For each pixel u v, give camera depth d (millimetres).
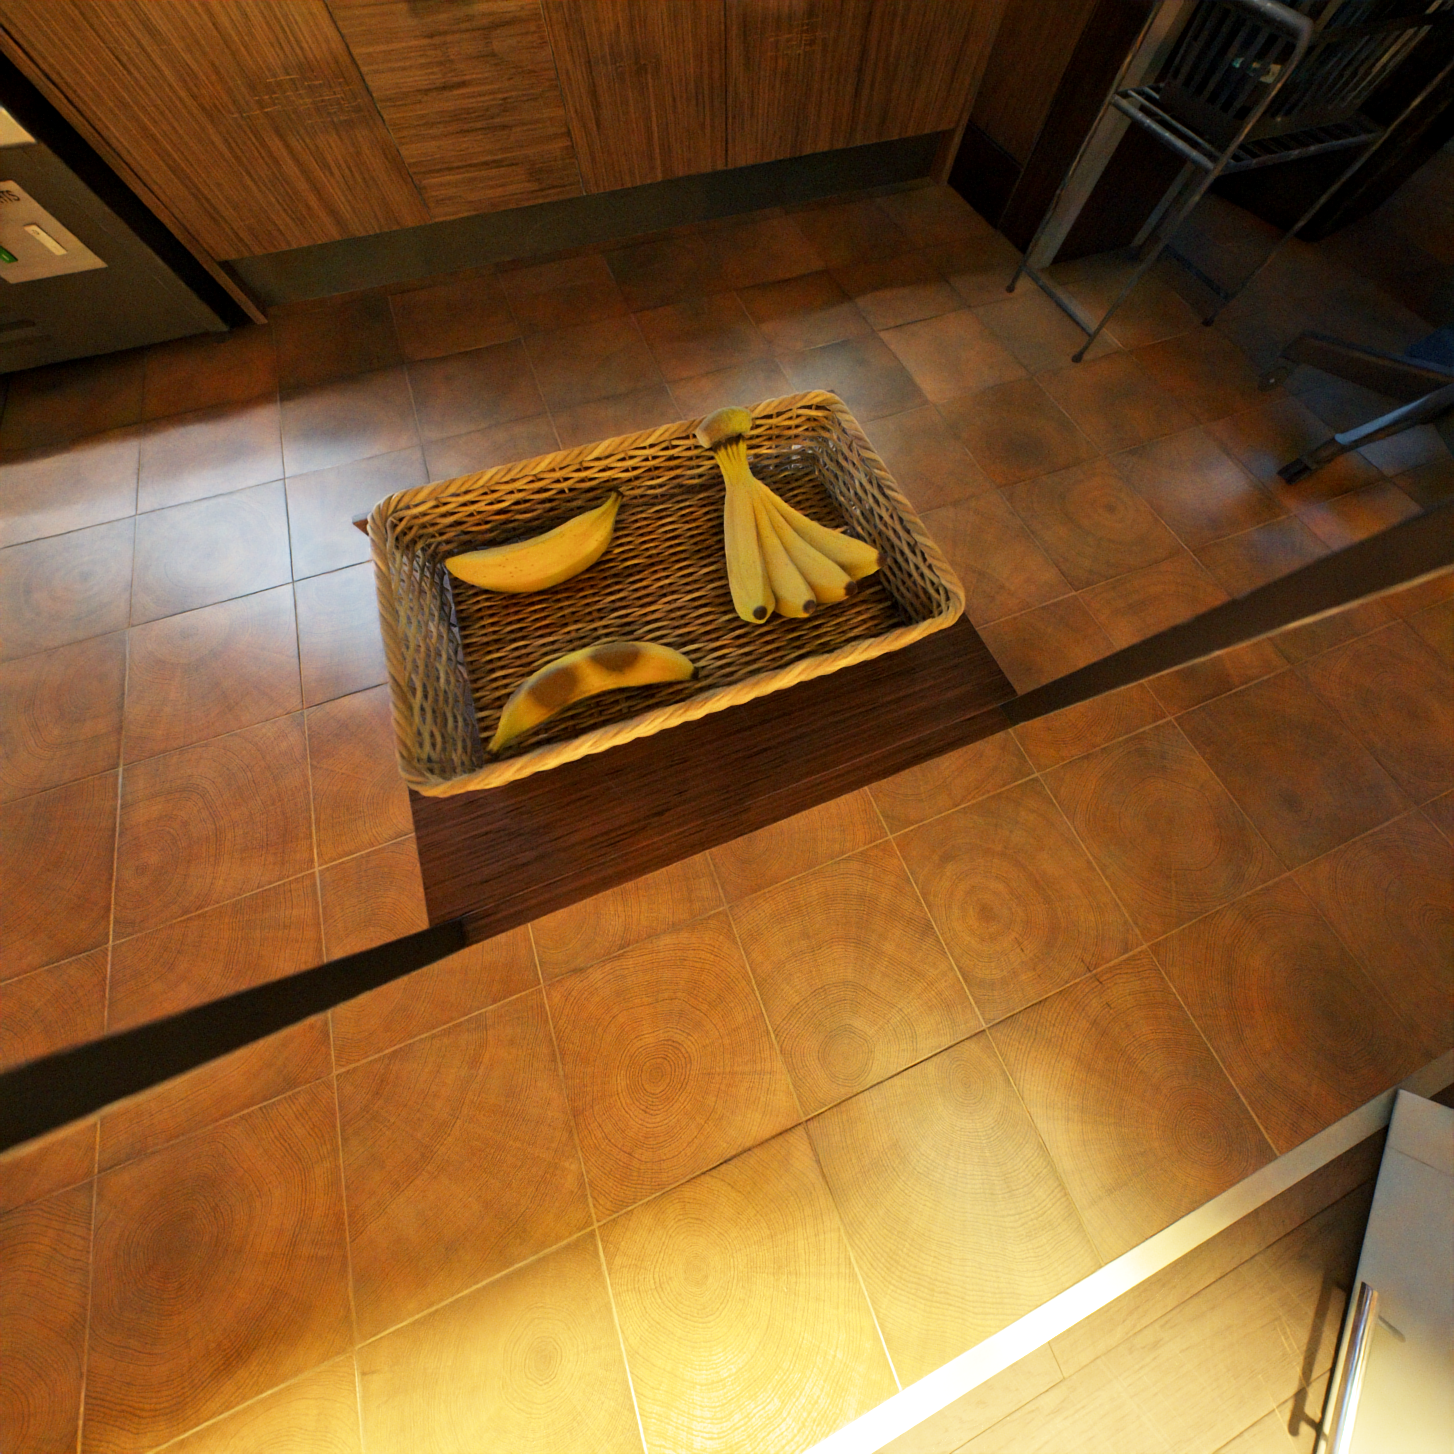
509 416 903
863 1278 479
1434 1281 444
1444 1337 423
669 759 323
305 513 812
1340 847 642
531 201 971
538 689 288
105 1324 458
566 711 326
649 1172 505
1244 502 857
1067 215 1006
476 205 947
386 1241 482
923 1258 485
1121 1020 563
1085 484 866
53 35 645
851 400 935
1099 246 1109
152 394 908
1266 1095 539
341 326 988
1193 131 941
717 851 624
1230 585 791
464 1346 456
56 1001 552
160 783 644
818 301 1045
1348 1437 414
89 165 731
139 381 920
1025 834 639
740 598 300
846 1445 437
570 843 302
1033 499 851
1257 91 670
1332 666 740
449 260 1043
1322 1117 533
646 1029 552
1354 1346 438
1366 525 843
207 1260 475
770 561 321
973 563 798
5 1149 103
